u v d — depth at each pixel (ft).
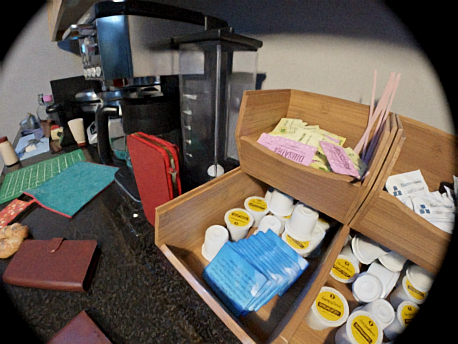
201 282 0.780
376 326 0.504
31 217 1.130
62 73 3.534
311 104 0.951
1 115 2.860
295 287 0.818
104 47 0.729
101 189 1.454
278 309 0.731
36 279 0.705
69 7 1.795
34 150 2.139
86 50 0.755
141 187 1.019
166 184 0.786
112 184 1.549
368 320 0.531
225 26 1.114
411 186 0.551
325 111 0.909
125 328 0.651
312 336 0.619
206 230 1.008
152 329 0.663
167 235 0.792
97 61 0.789
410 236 0.458
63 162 1.860
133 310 0.723
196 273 0.884
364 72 0.845
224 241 0.896
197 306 0.763
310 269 0.899
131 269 0.899
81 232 1.076
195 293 0.816
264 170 0.860
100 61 0.768
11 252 0.818
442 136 0.533
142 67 0.843
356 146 0.843
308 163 0.713
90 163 1.821
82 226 1.120
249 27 1.209
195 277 0.747
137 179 1.012
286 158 0.733
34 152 2.082
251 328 0.666
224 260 0.852
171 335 0.649
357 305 0.705
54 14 1.733
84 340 0.536
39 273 0.736
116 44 0.732
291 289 0.810
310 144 0.763
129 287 0.814
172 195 0.825
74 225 1.120
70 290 0.735
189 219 0.856
